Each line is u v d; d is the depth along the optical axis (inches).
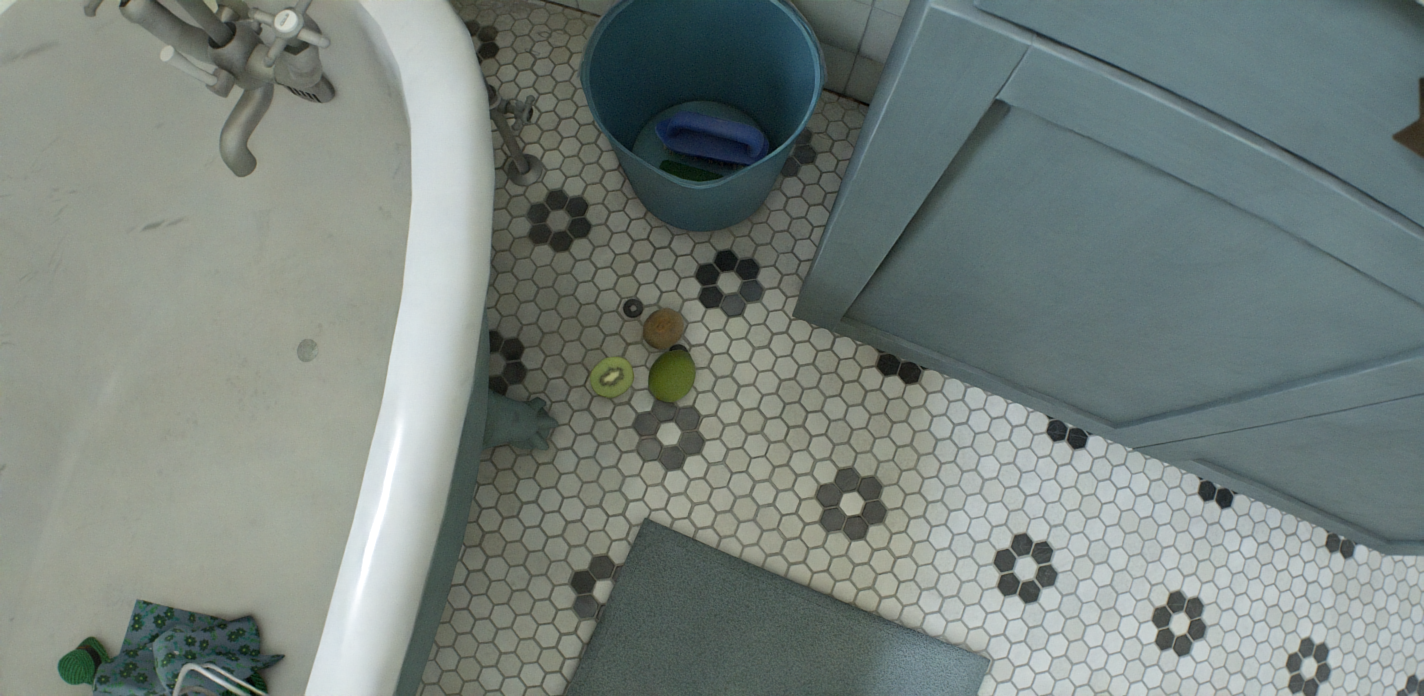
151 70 26.26
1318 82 11.01
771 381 40.85
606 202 42.84
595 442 40.28
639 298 41.76
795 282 41.89
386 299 34.19
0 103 22.55
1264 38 10.81
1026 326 28.11
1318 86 11.09
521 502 39.75
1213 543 38.90
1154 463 39.81
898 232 24.22
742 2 35.40
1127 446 36.43
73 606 31.61
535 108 44.06
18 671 30.66
